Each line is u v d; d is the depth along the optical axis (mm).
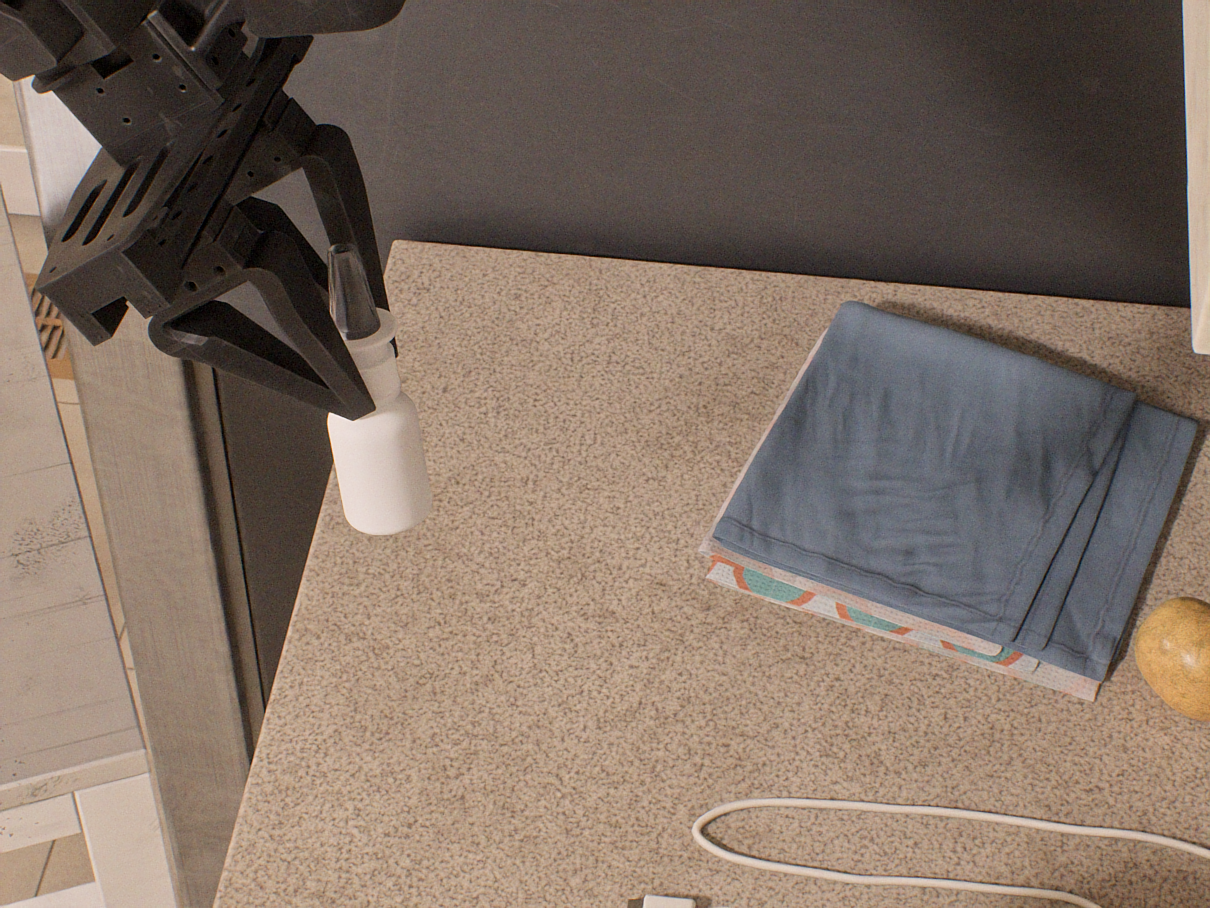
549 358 1245
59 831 1153
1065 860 1051
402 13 1217
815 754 1087
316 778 1079
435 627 1133
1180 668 1071
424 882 1045
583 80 1231
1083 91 1199
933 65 1199
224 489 1495
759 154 1250
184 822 1723
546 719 1100
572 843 1057
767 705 1104
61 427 1262
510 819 1065
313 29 760
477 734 1094
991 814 1062
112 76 797
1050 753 1087
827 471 1183
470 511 1179
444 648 1126
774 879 1045
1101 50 1181
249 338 837
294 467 1455
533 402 1225
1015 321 1261
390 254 1296
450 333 1256
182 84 796
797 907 1037
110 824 1158
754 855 1053
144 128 807
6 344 1300
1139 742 1091
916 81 1207
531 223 1301
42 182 1324
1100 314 1264
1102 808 1068
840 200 1264
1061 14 1170
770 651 1124
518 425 1215
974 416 1206
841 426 1202
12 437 1257
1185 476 1192
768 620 1136
